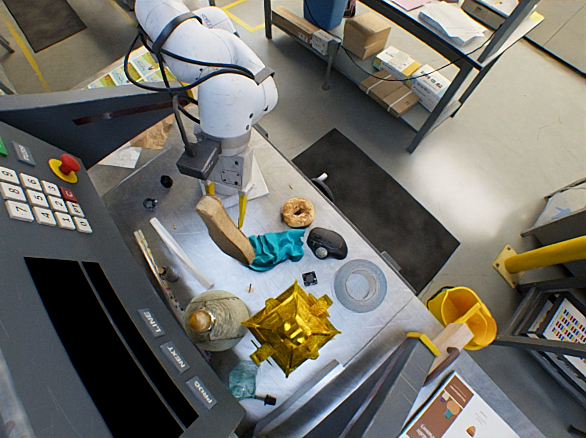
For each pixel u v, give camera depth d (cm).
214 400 34.0
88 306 28.5
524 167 197.3
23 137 39.3
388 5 125.6
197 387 33.5
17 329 19.8
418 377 49.6
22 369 18.1
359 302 68.4
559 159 201.9
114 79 98.9
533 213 183.1
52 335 22.1
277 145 196.1
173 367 33.5
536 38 249.4
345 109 209.2
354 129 202.7
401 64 188.6
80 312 26.8
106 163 86.3
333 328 55.0
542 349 110.3
